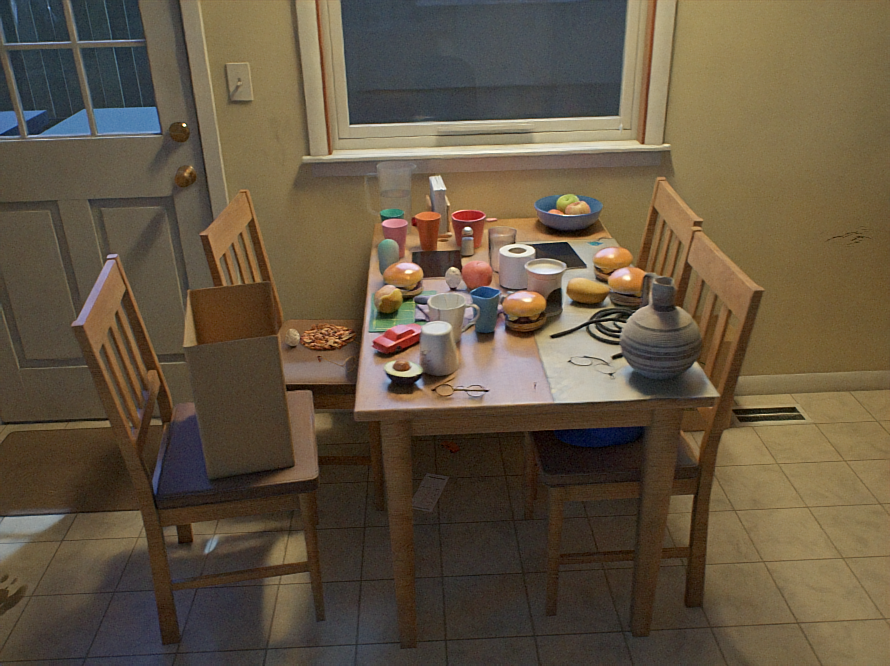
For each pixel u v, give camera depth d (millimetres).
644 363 1724
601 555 2092
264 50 2523
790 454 2795
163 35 2492
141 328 2142
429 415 1703
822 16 2545
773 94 2646
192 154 2657
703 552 2100
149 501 1914
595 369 1822
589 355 1882
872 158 2754
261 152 2662
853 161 2756
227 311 2138
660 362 1707
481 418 1777
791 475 2690
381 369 1849
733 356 1845
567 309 2107
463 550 2405
